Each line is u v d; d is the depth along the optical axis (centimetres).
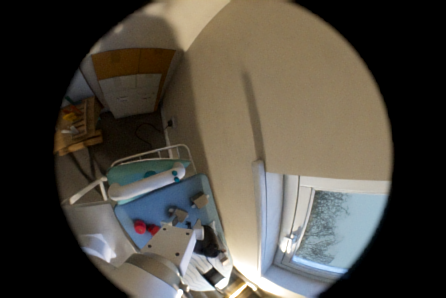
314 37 8.0
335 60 7.8
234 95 29.4
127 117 79.4
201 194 38.2
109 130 67.7
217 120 38.3
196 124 50.5
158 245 10.8
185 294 74.6
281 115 21.3
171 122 70.2
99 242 13.0
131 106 68.7
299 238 37.9
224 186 46.0
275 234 41.1
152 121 97.8
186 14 17.1
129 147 83.3
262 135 26.6
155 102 82.0
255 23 14.5
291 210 38.6
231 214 48.2
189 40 34.0
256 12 11.9
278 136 23.4
